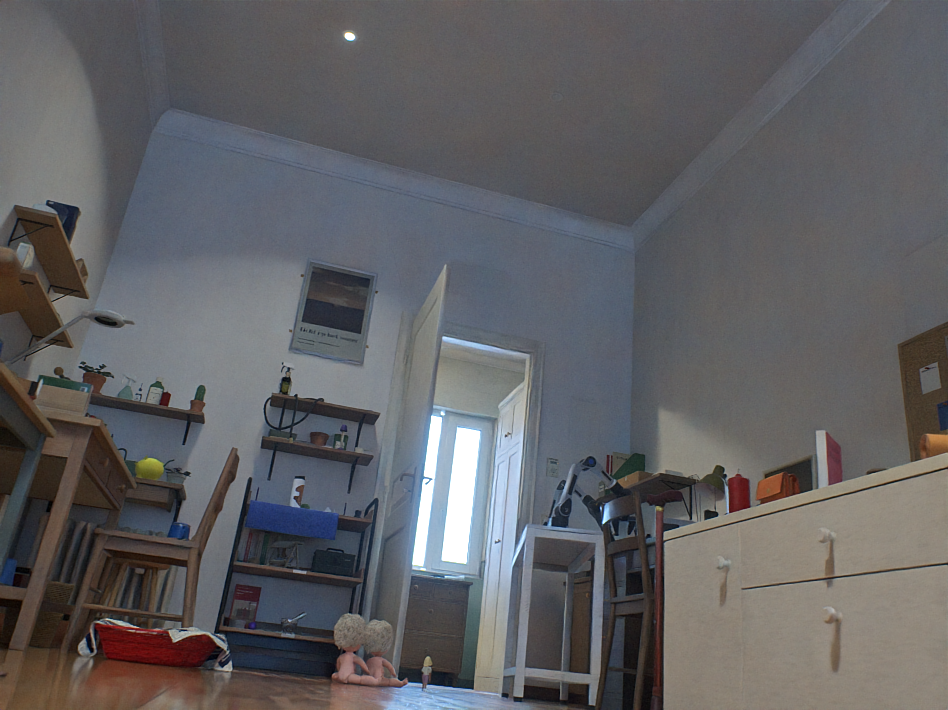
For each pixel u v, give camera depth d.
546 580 5.134
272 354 5.144
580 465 3.908
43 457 2.805
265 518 4.323
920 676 1.243
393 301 5.523
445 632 6.348
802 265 4.108
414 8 4.415
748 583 1.712
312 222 5.560
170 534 3.353
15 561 3.021
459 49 4.666
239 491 4.788
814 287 3.974
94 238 4.600
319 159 5.719
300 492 4.539
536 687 4.865
